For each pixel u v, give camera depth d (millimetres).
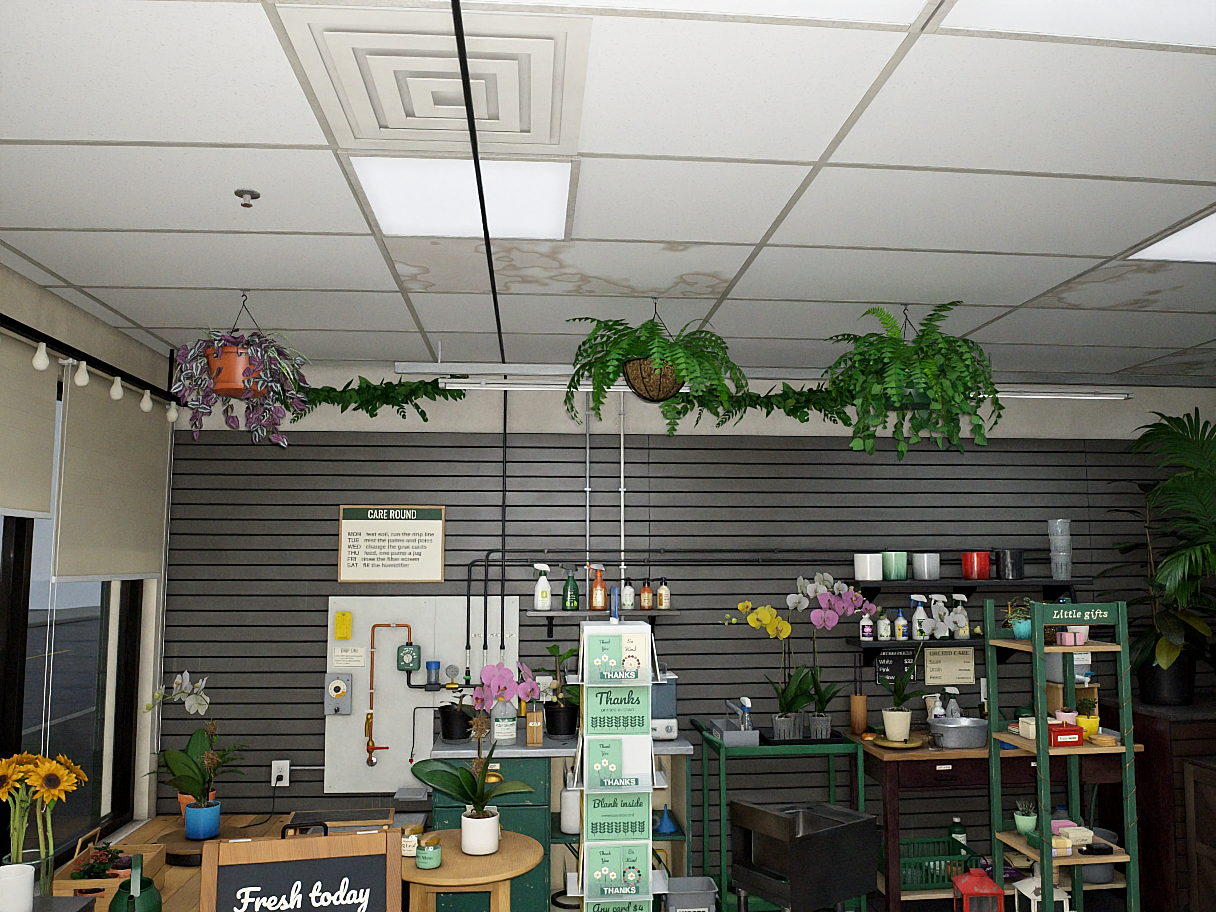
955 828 4540
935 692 4757
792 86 1941
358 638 4532
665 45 1785
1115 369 4831
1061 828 2983
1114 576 4920
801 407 4709
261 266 3128
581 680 2973
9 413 3090
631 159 2303
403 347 4338
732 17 1668
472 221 2701
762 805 4616
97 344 3769
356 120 2078
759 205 2603
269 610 4537
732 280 3296
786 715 4364
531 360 4629
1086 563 4916
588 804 2869
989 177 2399
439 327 3968
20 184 2412
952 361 3316
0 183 2402
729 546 4757
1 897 2376
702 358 3461
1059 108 2021
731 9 1650
